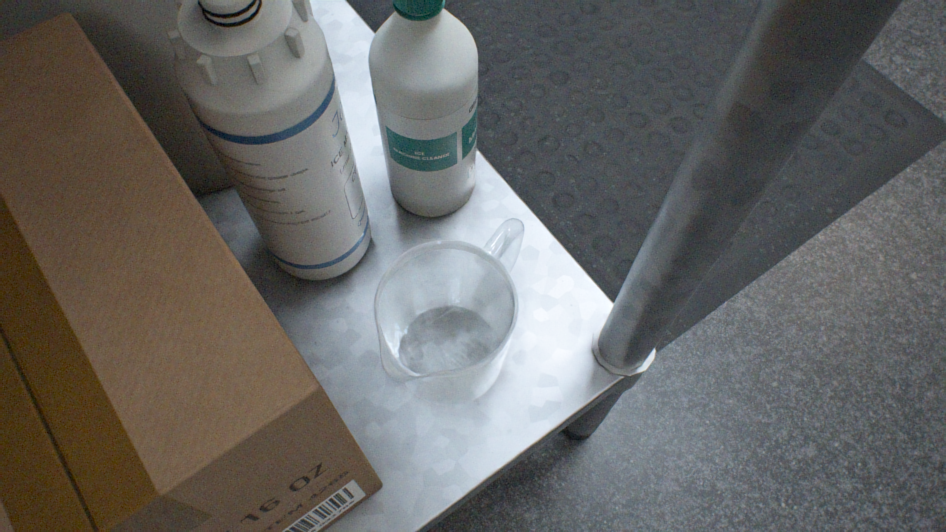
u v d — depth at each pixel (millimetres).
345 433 352
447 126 496
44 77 356
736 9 1047
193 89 379
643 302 436
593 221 885
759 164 294
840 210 896
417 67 453
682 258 375
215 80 368
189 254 310
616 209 893
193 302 300
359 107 662
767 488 745
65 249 312
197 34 363
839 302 840
